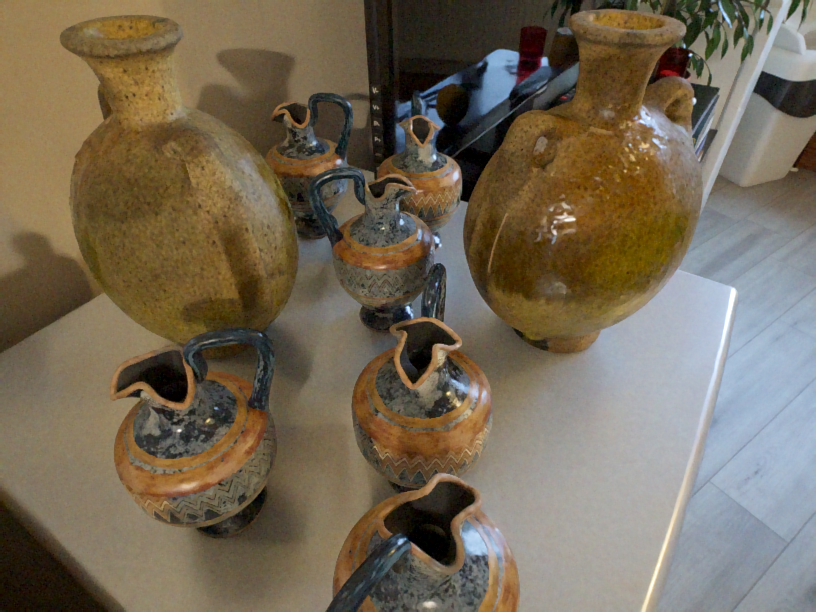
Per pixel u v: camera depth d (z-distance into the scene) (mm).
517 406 428
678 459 390
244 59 660
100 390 445
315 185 401
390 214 422
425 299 293
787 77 1983
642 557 337
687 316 505
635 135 345
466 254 413
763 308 1751
